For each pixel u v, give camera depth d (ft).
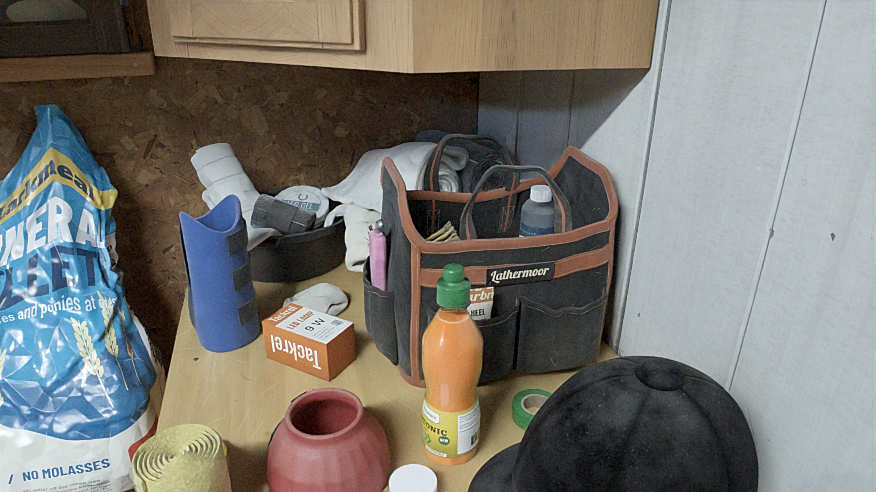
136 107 3.593
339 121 4.006
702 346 2.190
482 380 2.422
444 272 1.871
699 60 2.039
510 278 2.382
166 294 4.125
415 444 2.199
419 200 2.875
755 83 1.810
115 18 3.226
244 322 2.750
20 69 3.225
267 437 2.222
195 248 2.538
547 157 3.271
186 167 3.826
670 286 2.342
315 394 2.046
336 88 3.912
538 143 3.362
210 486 1.674
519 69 2.138
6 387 2.930
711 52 1.978
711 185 2.055
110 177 3.708
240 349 2.773
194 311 2.700
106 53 3.336
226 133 3.817
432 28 1.987
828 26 1.540
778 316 1.824
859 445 1.580
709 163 2.052
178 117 3.690
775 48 1.719
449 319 1.921
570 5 2.097
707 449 1.552
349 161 4.139
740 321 1.986
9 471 2.856
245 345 2.805
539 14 2.077
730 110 1.926
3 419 2.900
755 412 1.958
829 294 1.634
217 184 3.435
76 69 3.313
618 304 2.733
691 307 2.230
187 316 3.048
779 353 1.834
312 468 1.825
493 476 1.961
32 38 3.142
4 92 3.340
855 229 1.535
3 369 2.967
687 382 1.676
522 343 2.488
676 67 2.160
